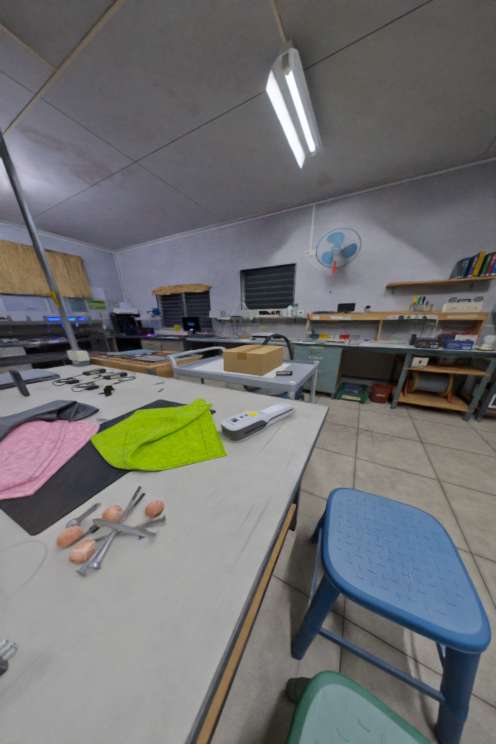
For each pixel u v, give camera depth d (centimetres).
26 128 134.5
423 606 36.4
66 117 127.3
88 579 21.8
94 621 18.8
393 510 54.6
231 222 262.8
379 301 221.6
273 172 176.3
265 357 85.7
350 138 143.3
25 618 19.0
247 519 28.2
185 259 313.5
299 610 60.8
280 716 44.6
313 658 52.2
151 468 37.2
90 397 72.7
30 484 33.7
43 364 311.0
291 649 53.6
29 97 115.8
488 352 148.8
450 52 97.1
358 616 59.5
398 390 186.7
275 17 85.0
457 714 37.3
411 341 181.7
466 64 101.8
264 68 102.9
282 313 274.8
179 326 358.6
